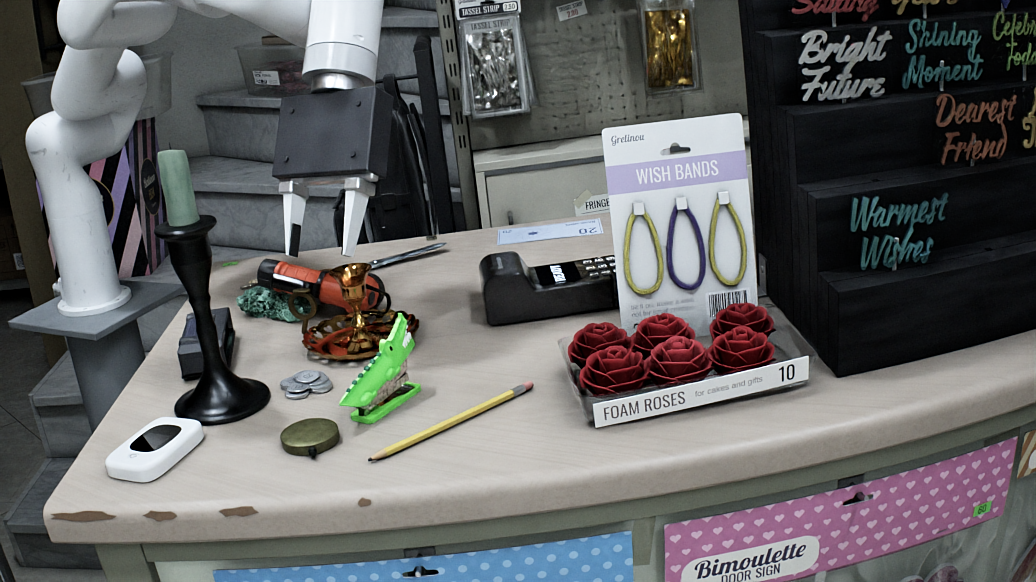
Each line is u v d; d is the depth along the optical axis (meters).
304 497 0.737
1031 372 0.704
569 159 1.978
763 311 0.855
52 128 1.444
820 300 0.816
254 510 0.733
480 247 1.304
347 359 0.992
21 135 2.834
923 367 0.764
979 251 0.785
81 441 2.473
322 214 2.637
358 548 0.759
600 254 1.206
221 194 2.850
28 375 3.496
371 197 1.980
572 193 1.997
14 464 2.767
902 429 0.709
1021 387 0.701
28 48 2.778
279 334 1.090
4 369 3.579
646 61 1.936
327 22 0.994
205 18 3.190
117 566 0.772
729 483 0.741
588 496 0.723
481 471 0.741
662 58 1.924
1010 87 0.828
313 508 0.731
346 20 0.992
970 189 0.798
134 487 0.774
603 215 1.366
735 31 2.034
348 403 0.834
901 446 0.734
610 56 2.053
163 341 1.111
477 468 0.747
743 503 0.766
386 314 1.084
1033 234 0.793
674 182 0.916
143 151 2.767
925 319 0.771
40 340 3.872
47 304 1.574
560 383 0.873
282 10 1.026
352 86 0.993
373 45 1.007
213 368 0.906
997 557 0.784
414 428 0.828
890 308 0.769
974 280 0.763
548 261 1.209
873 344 0.776
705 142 0.911
